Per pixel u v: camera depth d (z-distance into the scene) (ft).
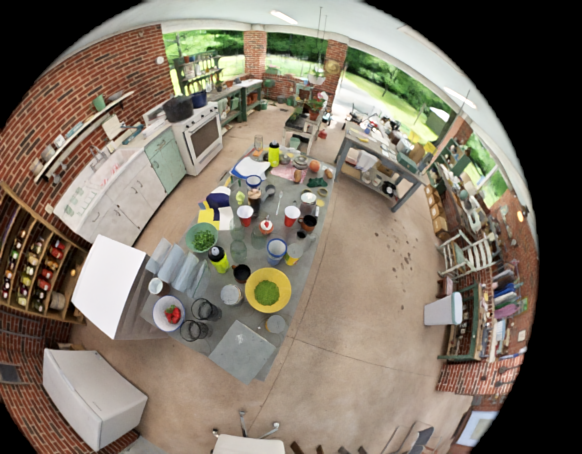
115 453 1.952
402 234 6.612
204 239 2.888
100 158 4.011
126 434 3.150
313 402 4.454
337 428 3.984
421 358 4.601
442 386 3.472
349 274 5.941
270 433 3.780
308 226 2.984
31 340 2.423
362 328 5.265
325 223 6.658
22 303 1.880
